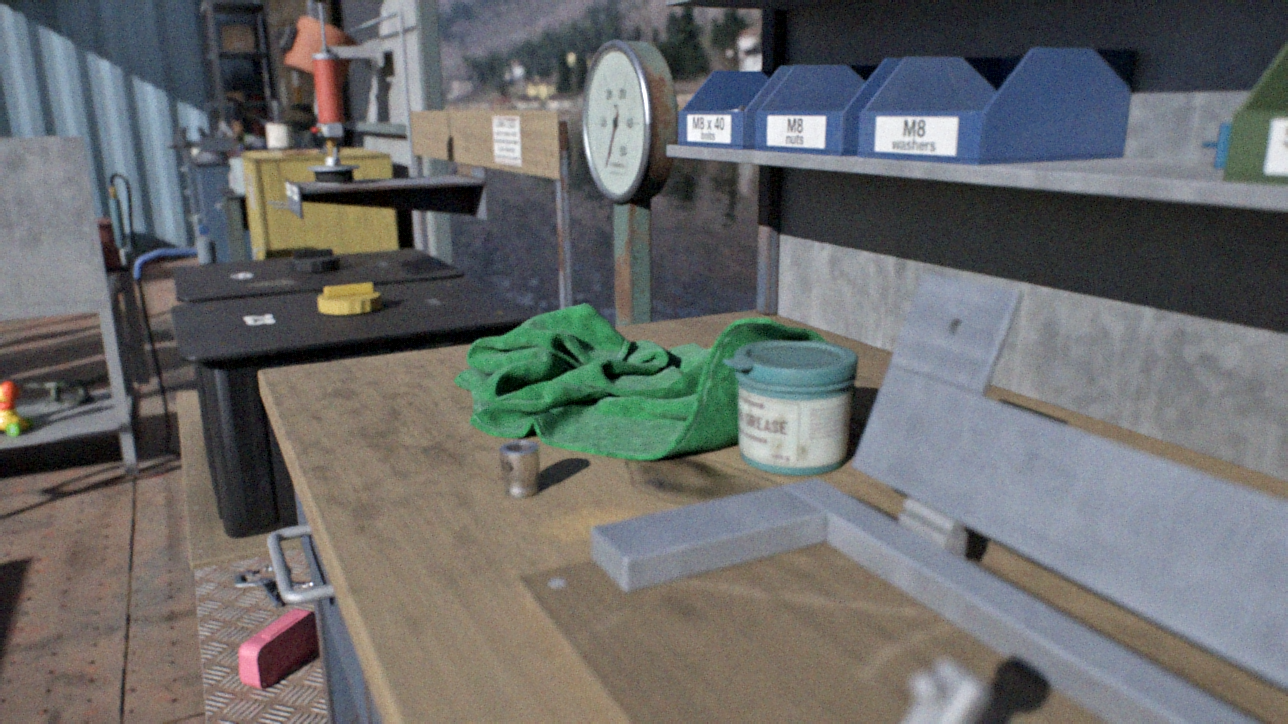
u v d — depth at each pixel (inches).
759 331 31.76
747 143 41.69
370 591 23.28
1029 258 36.89
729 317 52.60
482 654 20.54
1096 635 18.08
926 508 22.64
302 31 143.23
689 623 20.32
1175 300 31.69
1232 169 22.66
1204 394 31.21
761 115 39.98
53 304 114.10
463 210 101.48
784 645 19.45
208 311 86.72
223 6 261.63
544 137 80.21
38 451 131.61
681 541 22.18
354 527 26.84
